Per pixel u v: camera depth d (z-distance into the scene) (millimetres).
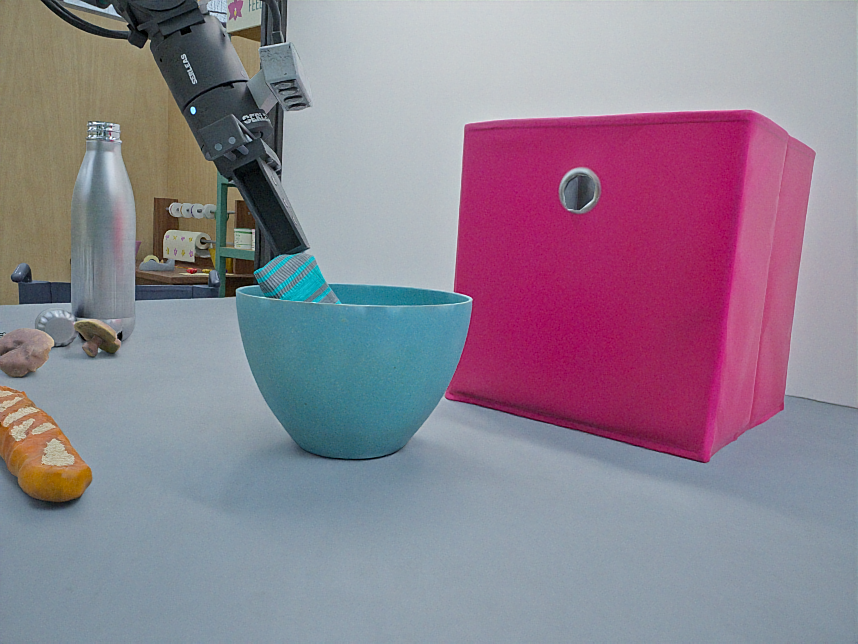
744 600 350
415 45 1245
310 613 315
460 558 376
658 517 449
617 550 397
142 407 629
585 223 613
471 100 1165
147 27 534
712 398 560
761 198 581
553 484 497
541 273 644
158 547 368
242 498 439
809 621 334
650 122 569
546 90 1064
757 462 577
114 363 803
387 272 1325
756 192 563
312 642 293
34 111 3566
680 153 558
